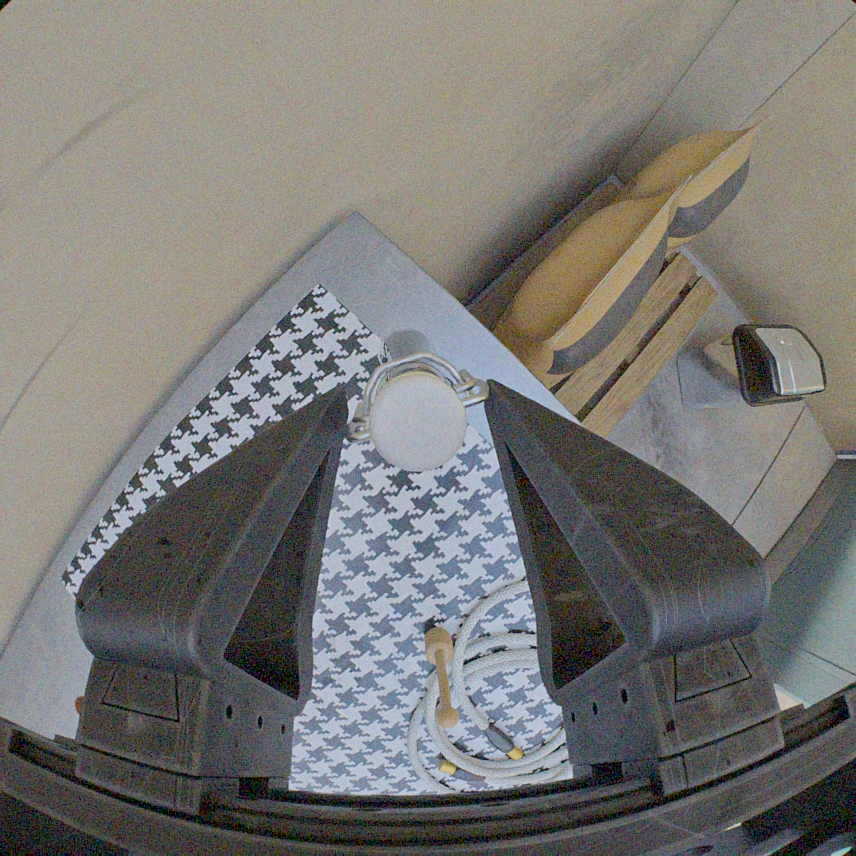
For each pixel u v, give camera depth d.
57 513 0.272
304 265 0.305
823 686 0.627
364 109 0.228
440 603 0.298
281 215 0.262
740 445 1.193
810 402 1.193
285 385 0.301
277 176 0.226
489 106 0.334
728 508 1.183
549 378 0.714
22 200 0.102
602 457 0.068
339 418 0.103
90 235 0.147
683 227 0.675
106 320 0.197
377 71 0.203
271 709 0.058
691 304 1.107
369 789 0.289
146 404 0.297
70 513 0.292
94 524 0.290
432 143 0.327
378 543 0.299
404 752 0.292
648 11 0.328
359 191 0.312
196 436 0.296
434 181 0.396
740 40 0.523
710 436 1.189
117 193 0.143
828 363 1.008
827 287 0.838
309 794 0.052
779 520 1.191
